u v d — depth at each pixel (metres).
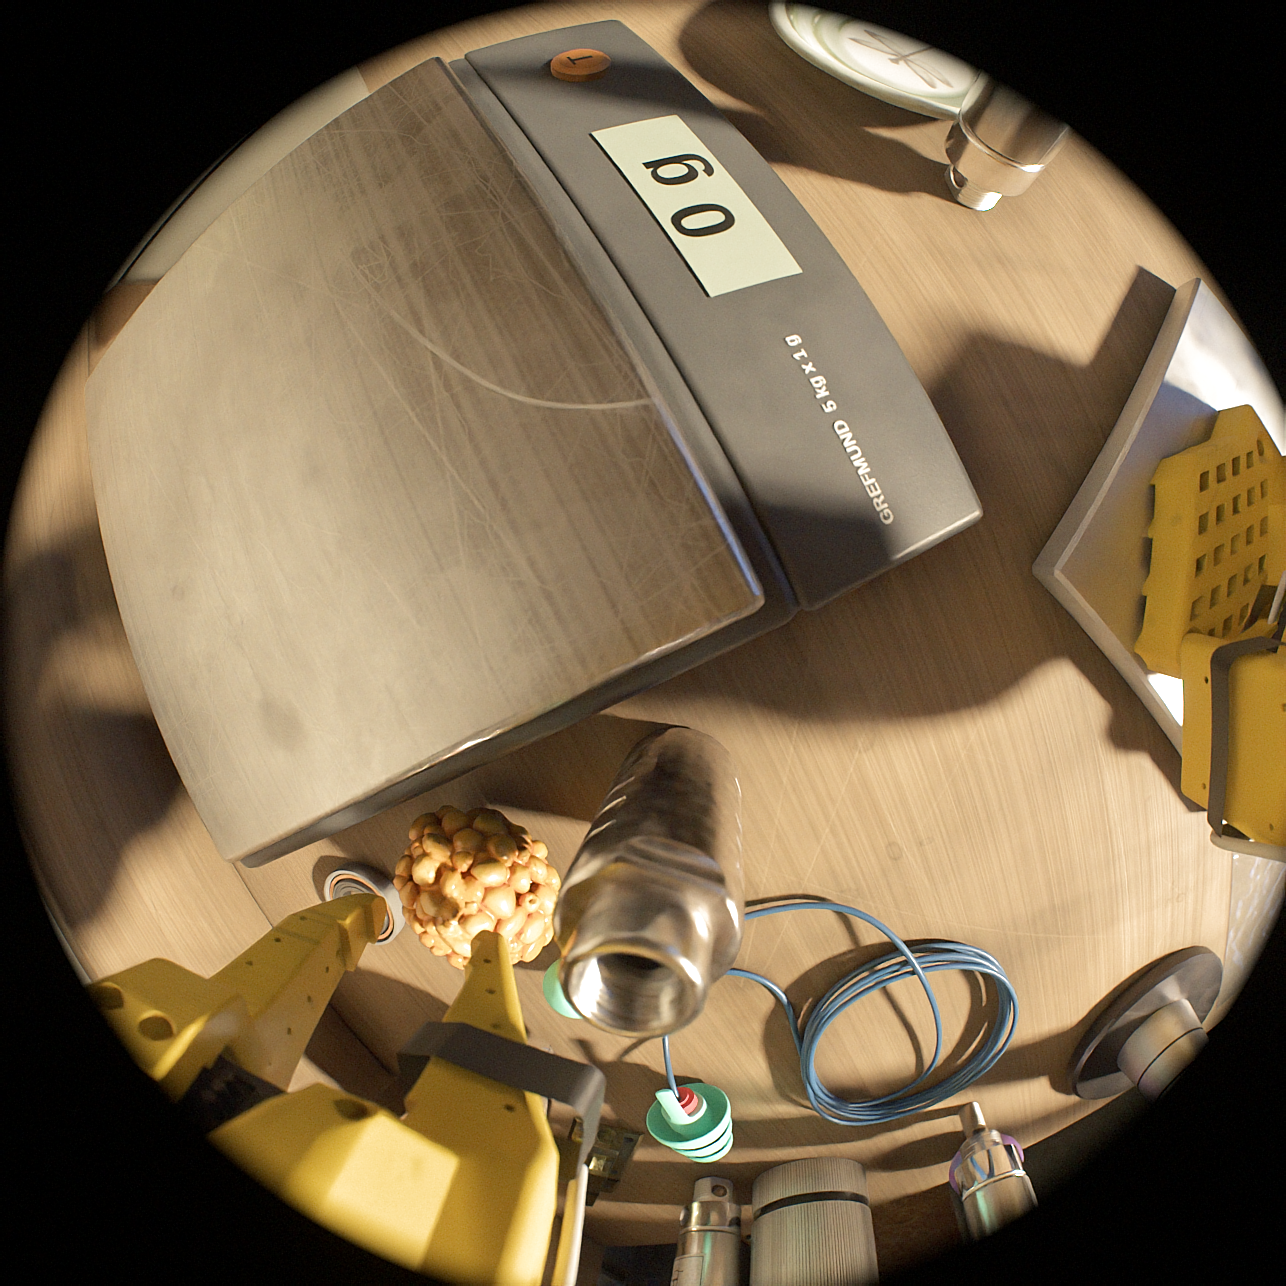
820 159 0.122
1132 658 0.122
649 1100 0.181
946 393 0.132
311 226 0.101
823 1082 0.171
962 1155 0.145
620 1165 0.189
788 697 0.150
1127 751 0.141
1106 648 0.131
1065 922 0.152
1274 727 0.062
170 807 0.164
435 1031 0.074
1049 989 0.157
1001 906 0.153
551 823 0.163
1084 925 0.151
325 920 0.097
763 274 0.110
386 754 0.120
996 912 0.154
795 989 0.165
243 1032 0.055
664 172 0.105
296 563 0.115
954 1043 0.164
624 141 0.104
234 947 0.162
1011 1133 0.172
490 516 0.109
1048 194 0.113
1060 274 0.119
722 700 0.152
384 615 0.115
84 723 0.135
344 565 0.114
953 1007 0.161
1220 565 0.099
